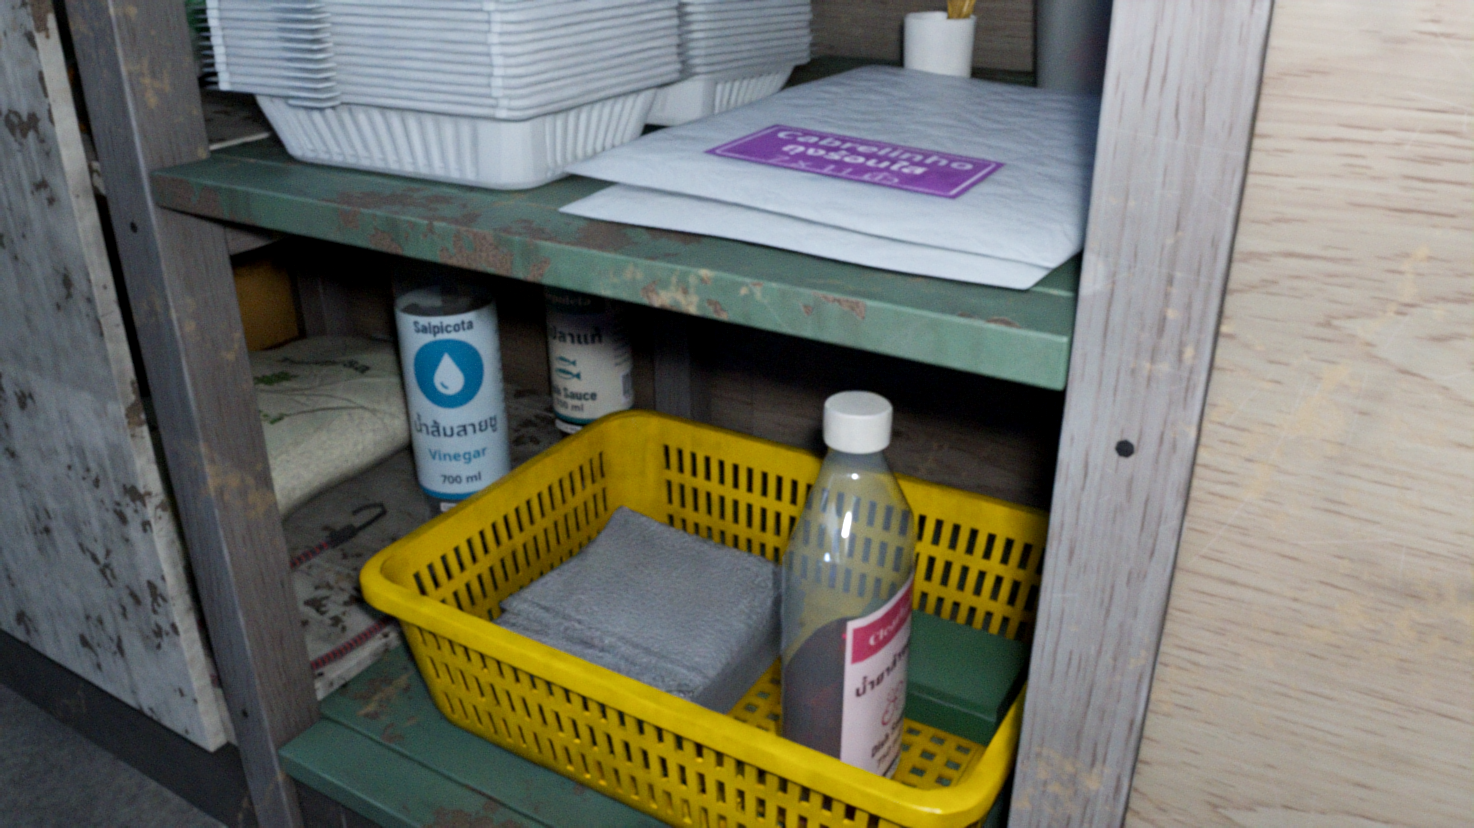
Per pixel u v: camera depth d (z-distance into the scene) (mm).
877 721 588
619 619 702
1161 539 332
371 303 1249
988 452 922
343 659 757
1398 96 265
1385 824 333
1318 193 282
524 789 648
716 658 672
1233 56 275
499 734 661
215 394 590
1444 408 284
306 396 972
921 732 683
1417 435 290
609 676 567
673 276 392
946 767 655
